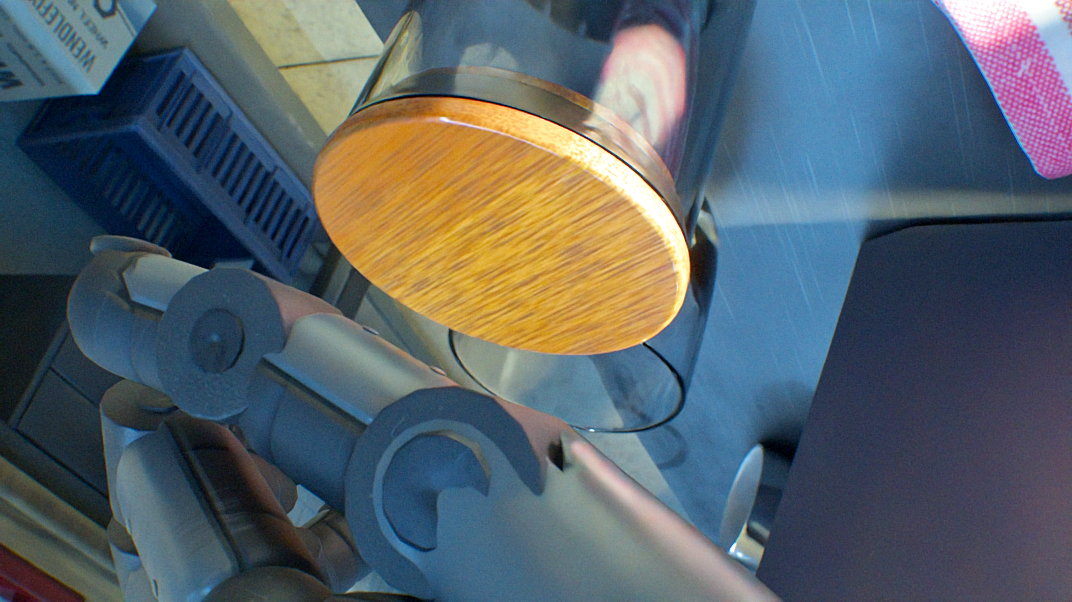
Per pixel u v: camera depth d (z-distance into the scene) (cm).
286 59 191.7
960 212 41.5
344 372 12.8
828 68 37.6
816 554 35.3
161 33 168.8
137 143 195.9
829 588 34.4
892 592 33.4
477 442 11.8
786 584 35.4
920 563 33.6
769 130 41.0
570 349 32.4
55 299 144.4
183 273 14.1
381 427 12.2
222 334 13.3
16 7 142.7
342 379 12.8
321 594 12.3
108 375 147.2
